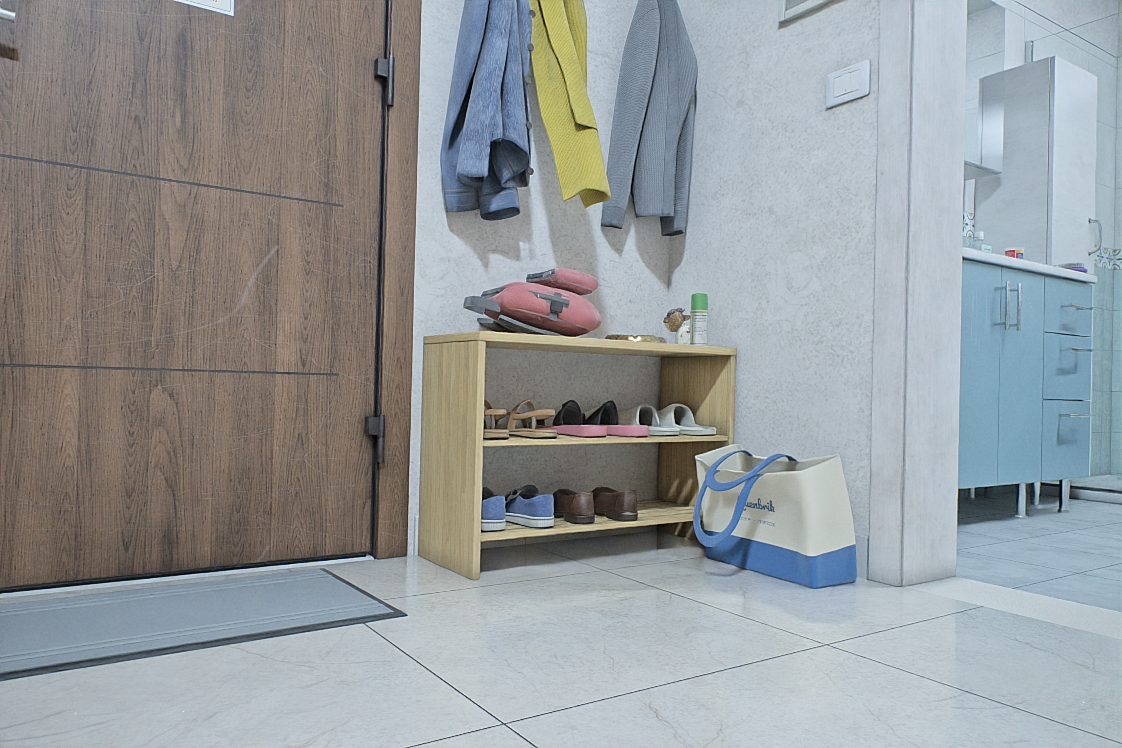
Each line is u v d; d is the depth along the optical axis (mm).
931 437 1774
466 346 1733
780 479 1710
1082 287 2842
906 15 1737
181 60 1635
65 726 938
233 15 1691
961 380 2413
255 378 1719
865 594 1648
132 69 1586
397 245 1882
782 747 929
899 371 1729
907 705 1064
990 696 1103
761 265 2073
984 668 1216
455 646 1259
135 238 1591
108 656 1160
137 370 1594
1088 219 3198
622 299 2273
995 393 2521
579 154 1858
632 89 2160
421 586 1625
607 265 2243
